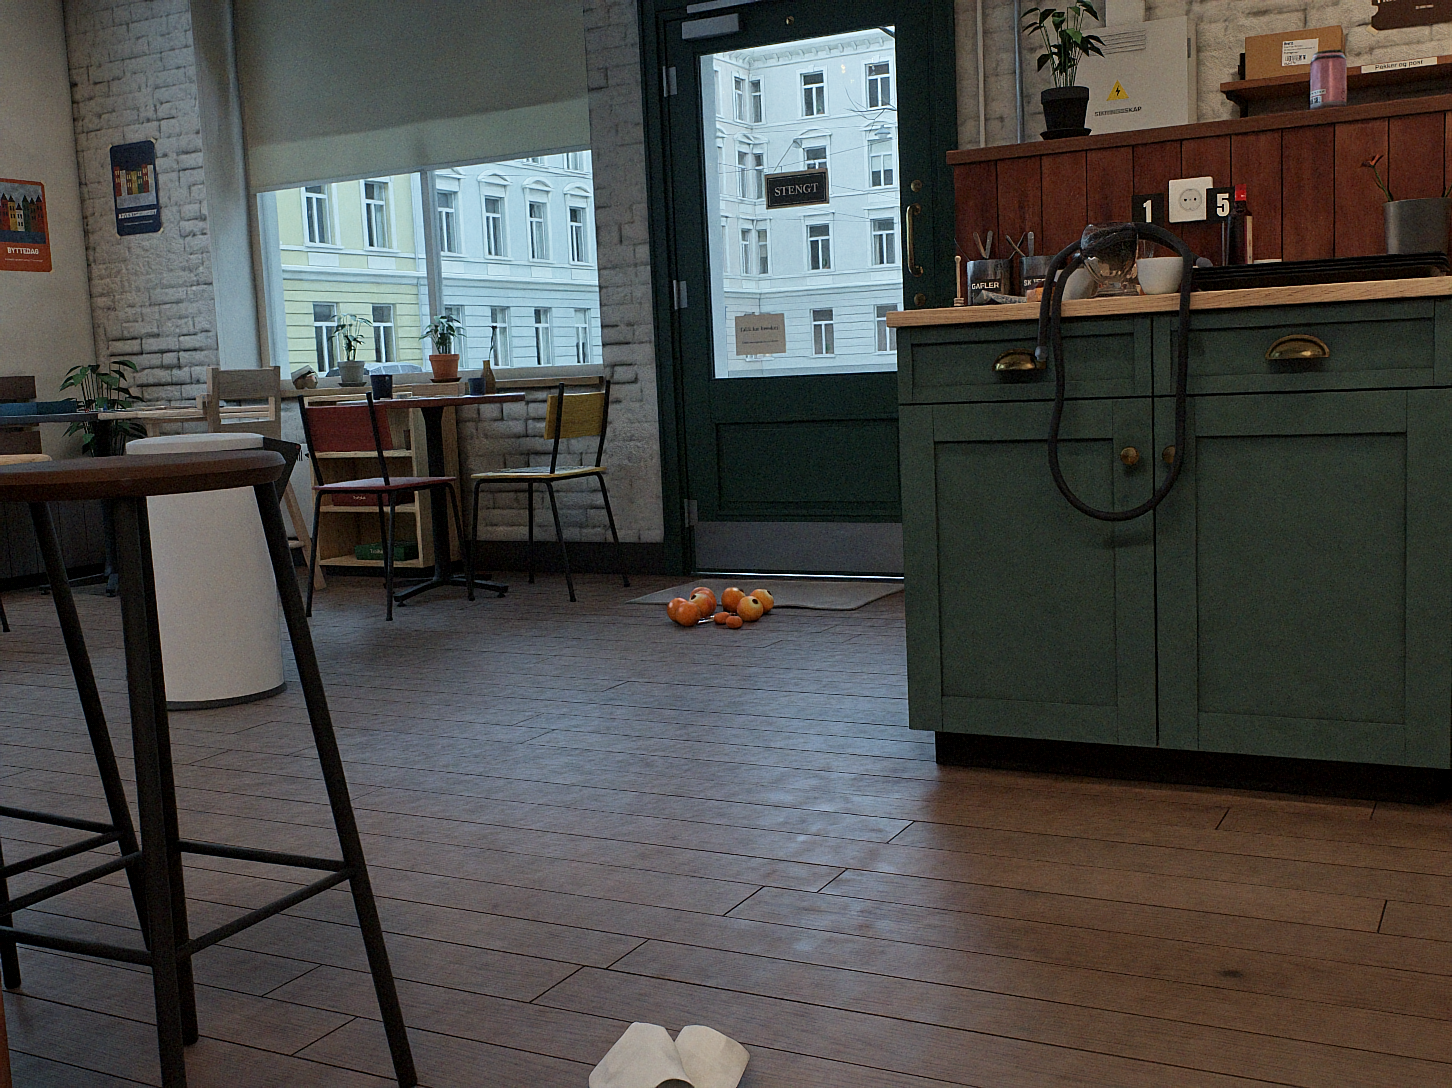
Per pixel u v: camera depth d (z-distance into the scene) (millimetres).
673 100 5834
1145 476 2733
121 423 7117
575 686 3998
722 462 5946
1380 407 2538
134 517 1475
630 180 5965
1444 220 2782
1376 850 2424
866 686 3829
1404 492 2544
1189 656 2737
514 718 3655
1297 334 2591
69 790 3177
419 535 6298
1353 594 2602
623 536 6182
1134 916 2191
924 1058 1777
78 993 2089
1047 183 3208
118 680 4385
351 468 6734
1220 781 2805
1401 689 2585
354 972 2118
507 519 6447
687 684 3956
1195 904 2226
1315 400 2584
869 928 2192
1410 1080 1669
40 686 4351
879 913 2250
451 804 2936
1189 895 2264
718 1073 1704
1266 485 2645
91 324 7459
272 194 7379
